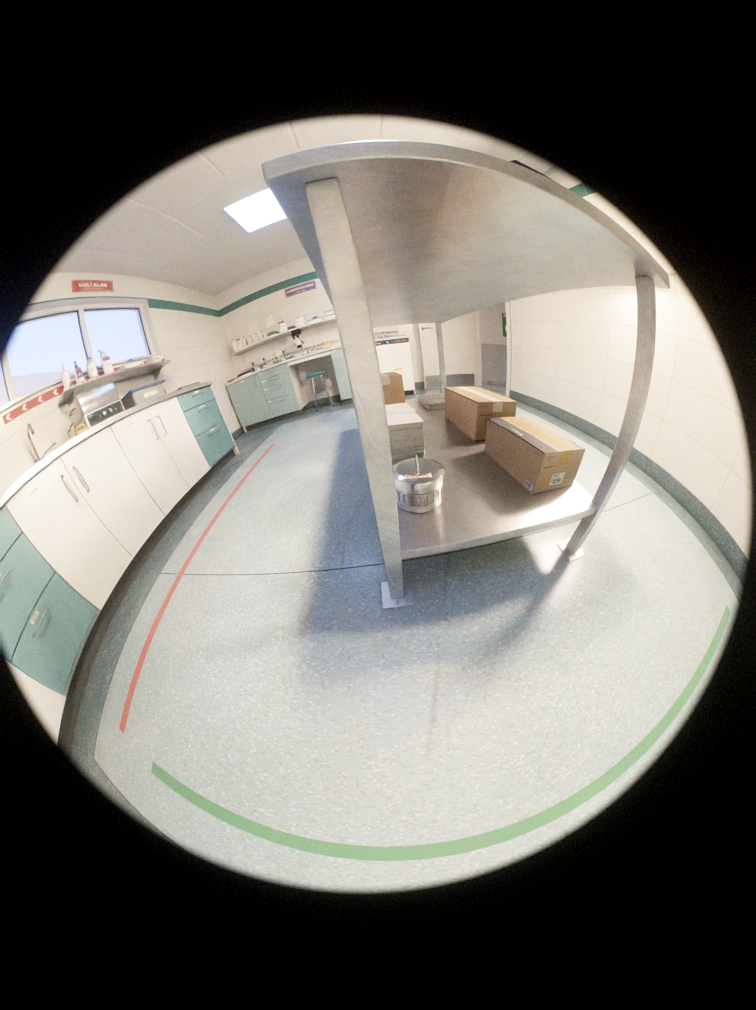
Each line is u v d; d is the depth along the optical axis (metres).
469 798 0.119
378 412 0.253
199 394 1.472
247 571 0.752
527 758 0.148
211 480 1.684
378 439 0.277
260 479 1.417
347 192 0.076
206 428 1.599
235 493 1.332
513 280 0.313
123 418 0.746
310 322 2.360
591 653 0.262
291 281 2.041
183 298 1.361
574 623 0.348
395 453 0.774
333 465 1.344
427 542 0.451
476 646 0.412
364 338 0.195
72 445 0.398
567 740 0.133
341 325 0.184
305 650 0.487
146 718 0.233
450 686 0.352
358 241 0.203
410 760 0.230
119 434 0.724
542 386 1.570
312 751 0.265
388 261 0.295
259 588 0.679
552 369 1.334
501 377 3.022
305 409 3.444
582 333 0.796
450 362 2.815
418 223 0.146
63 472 0.362
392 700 0.355
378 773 0.214
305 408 3.470
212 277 1.431
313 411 3.091
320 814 0.125
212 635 0.531
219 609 0.616
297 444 1.865
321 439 1.829
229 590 0.684
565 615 0.377
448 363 2.829
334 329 2.636
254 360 2.795
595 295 0.459
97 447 0.574
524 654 0.351
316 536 0.849
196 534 1.028
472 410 0.751
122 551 0.718
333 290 0.157
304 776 0.210
